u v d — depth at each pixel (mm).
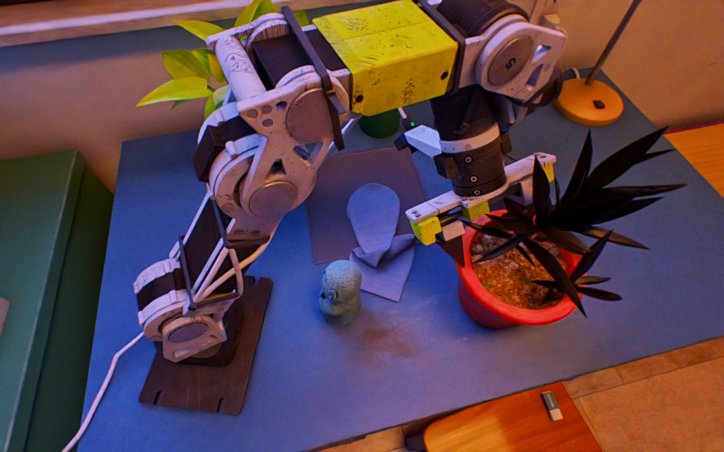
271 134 218
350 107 241
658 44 831
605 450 1023
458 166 354
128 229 587
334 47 232
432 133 437
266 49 230
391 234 569
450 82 267
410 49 231
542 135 701
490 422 760
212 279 308
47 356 527
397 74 233
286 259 559
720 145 1042
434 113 345
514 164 395
